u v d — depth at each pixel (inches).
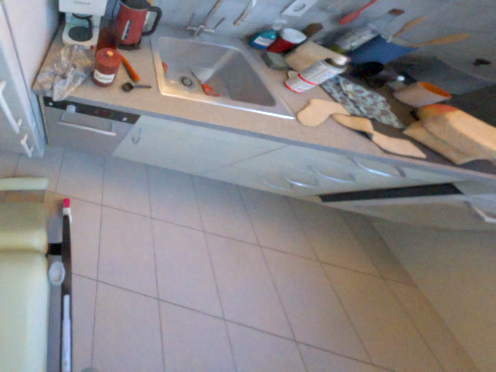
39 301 22.15
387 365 31.70
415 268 38.95
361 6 30.38
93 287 36.36
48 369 30.08
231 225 44.00
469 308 33.31
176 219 44.34
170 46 39.03
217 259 39.87
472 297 33.23
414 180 27.42
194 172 44.88
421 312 35.96
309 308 35.70
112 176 50.21
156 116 25.95
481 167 21.87
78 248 40.11
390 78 29.15
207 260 39.69
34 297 22.19
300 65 31.18
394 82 31.40
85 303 34.94
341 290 37.51
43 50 32.28
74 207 45.10
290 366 31.25
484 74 27.17
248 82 32.54
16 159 52.18
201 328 33.53
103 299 35.38
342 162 27.77
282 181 37.91
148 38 37.25
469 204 25.51
